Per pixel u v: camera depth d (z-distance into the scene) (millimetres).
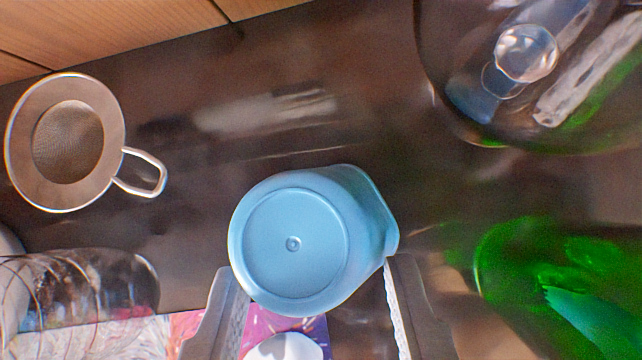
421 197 217
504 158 210
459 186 214
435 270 213
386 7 228
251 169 237
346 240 124
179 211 245
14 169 212
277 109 237
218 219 239
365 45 229
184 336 237
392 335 215
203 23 241
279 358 218
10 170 211
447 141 217
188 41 252
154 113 253
